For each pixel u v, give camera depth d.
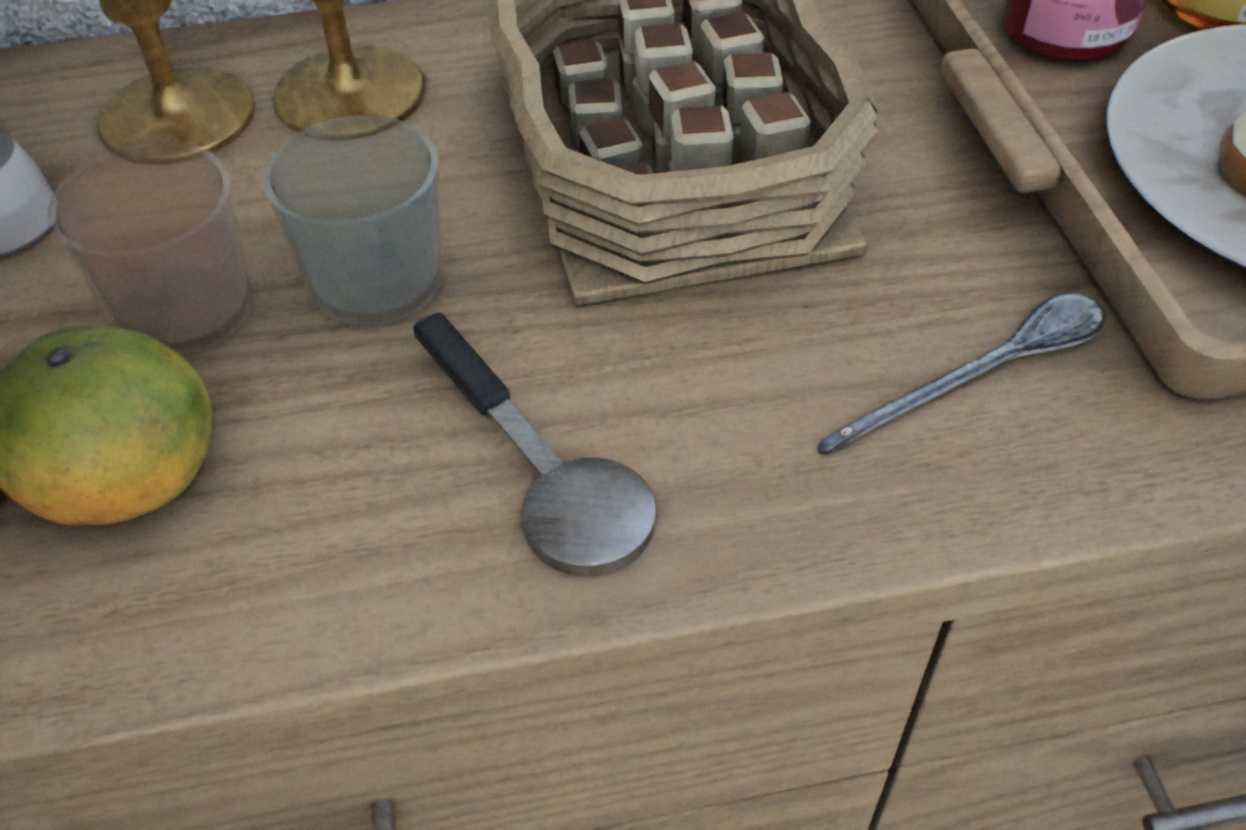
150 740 0.410
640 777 0.528
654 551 0.450
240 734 0.419
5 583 0.446
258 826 0.490
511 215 0.575
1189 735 0.625
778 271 0.547
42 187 0.565
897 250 0.555
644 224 0.499
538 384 0.505
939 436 0.483
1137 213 0.559
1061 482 0.467
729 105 0.555
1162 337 0.485
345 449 0.484
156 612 0.436
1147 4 0.673
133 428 0.424
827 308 0.531
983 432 0.484
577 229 0.526
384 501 0.467
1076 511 0.458
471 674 0.420
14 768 0.407
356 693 0.415
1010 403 0.493
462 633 0.428
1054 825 0.693
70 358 0.431
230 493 0.471
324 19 0.602
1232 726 0.628
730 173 0.488
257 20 0.690
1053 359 0.509
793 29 0.583
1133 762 0.638
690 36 0.604
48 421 0.417
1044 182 0.540
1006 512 0.458
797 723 0.518
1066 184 0.539
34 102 0.642
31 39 0.691
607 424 0.490
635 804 0.550
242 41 0.676
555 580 0.442
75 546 0.456
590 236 0.529
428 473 0.475
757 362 0.511
